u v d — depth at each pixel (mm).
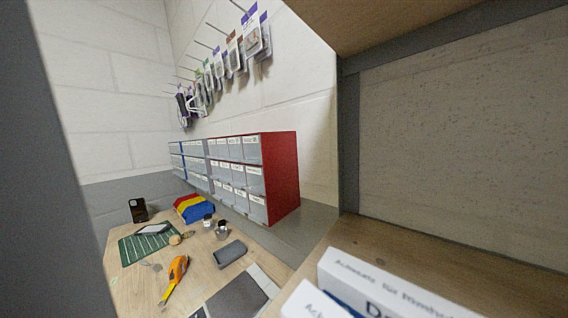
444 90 222
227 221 871
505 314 145
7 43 55
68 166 66
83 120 811
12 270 58
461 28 197
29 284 60
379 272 122
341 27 210
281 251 564
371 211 320
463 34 197
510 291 164
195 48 808
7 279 57
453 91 216
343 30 216
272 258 583
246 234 743
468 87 206
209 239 723
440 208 245
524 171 187
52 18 729
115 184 910
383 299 102
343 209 352
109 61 872
